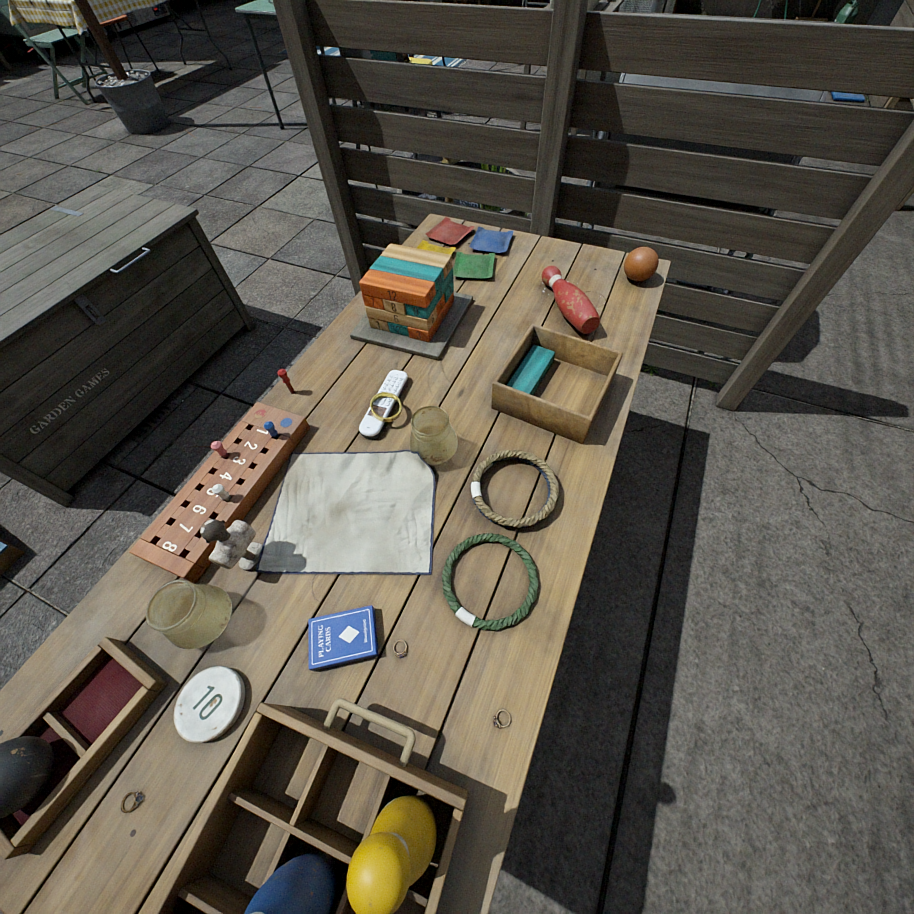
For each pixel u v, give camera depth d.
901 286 2.133
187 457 1.701
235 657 0.600
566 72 1.115
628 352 0.912
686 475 1.572
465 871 0.468
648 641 1.266
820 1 4.380
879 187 1.040
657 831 1.026
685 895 0.963
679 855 1.001
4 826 0.487
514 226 1.578
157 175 3.167
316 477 0.761
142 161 3.318
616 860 1.000
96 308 1.475
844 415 1.702
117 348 1.579
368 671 0.584
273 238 2.609
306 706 0.563
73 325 1.428
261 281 2.360
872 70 0.950
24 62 5.023
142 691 0.554
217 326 1.943
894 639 1.240
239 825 0.491
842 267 1.198
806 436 1.650
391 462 0.772
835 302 2.084
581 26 1.059
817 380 1.807
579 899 0.966
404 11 1.214
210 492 0.715
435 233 1.184
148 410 1.767
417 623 0.617
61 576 1.441
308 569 0.666
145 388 1.727
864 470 1.556
